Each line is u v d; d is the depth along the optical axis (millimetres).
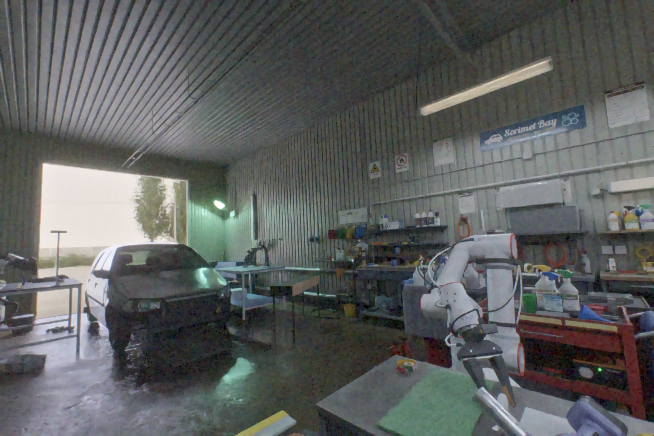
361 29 3573
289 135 6887
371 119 5247
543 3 3303
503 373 740
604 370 1431
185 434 2006
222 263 7760
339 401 808
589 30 3196
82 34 3440
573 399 1781
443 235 4259
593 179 3134
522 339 1974
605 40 3102
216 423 2114
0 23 3224
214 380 2810
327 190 5982
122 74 4243
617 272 2841
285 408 2268
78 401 2528
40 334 4796
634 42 2950
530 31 3592
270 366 3080
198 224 8567
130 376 2994
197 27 3416
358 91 5033
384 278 4279
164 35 3518
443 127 4311
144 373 3056
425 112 3374
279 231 7097
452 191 4143
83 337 4503
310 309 5709
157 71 4212
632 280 2534
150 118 5678
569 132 3290
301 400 2373
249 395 2493
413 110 4665
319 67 4299
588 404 595
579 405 600
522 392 810
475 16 3457
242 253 8309
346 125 5667
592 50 3173
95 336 4531
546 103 3445
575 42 3276
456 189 4104
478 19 3499
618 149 3007
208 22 3358
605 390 1363
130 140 6733
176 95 4884
